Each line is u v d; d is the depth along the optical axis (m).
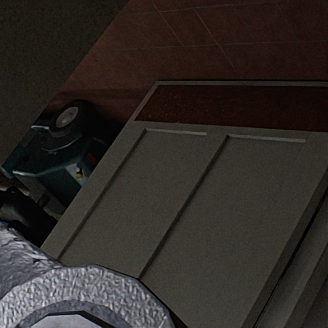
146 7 2.236
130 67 2.604
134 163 2.325
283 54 2.069
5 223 3.041
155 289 1.891
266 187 1.918
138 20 2.321
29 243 0.080
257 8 1.959
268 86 2.183
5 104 0.842
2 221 3.063
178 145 2.259
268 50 2.091
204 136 2.217
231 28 2.098
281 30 1.983
